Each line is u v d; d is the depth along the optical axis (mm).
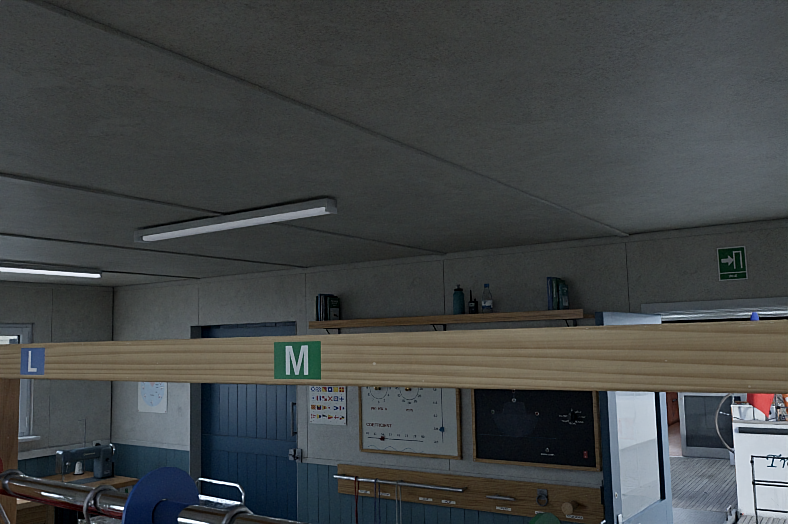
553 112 1779
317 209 2742
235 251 4304
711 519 7015
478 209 3099
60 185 2410
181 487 703
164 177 2365
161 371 655
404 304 4785
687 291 3778
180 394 5983
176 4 1164
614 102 1712
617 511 3112
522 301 4307
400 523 4565
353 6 1188
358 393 4904
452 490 4342
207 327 6088
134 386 6338
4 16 1186
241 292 5667
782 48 1402
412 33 1299
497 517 4283
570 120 1848
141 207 2866
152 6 1168
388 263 4880
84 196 2628
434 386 492
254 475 5646
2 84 1492
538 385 449
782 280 3528
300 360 560
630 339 419
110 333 6560
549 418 4106
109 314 6567
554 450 4074
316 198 2776
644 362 413
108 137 1895
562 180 2561
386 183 2541
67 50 1331
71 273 4864
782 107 1776
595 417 3949
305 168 2292
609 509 3088
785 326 374
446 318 4360
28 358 784
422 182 2539
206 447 5955
